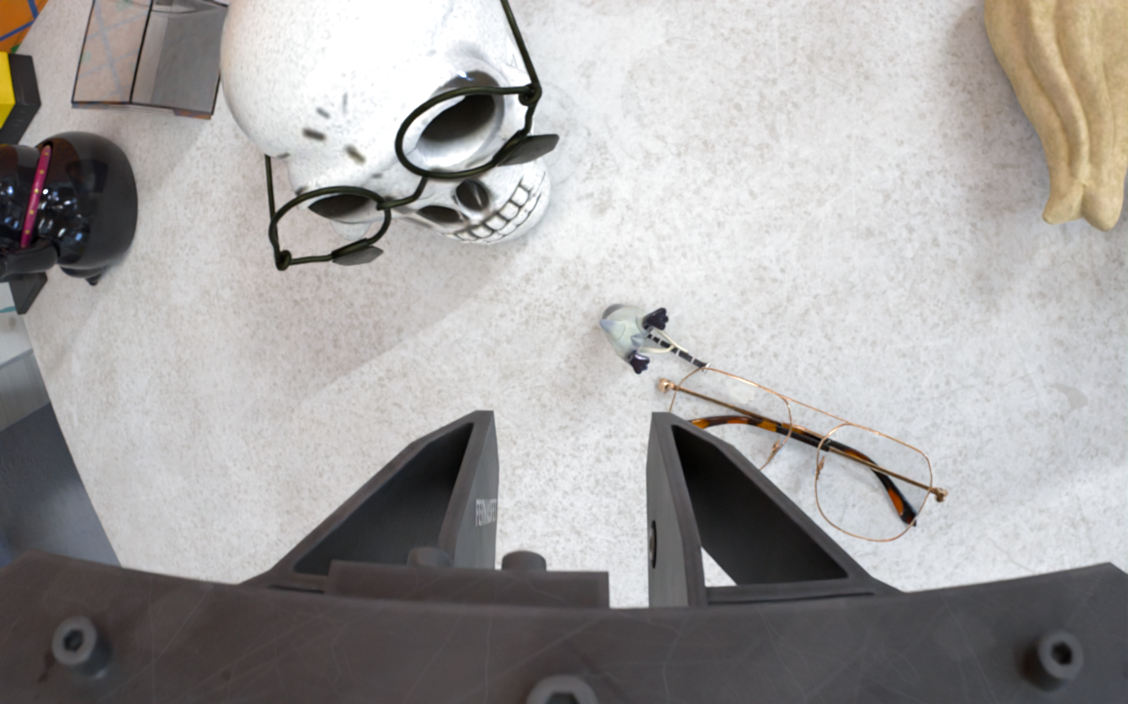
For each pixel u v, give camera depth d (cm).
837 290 32.4
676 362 35.4
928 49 29.2
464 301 38.6
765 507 10.1
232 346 44.8
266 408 44.4
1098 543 29.2
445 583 5.7
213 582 5.2
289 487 44.7
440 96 22.8
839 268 32.2
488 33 26.9
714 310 34.5
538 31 35.2
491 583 5.7
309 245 41.6
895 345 31.8
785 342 33.5
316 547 9.3
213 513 47.8
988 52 28.2
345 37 22.9
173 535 50.0
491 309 38.2
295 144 25.0
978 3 27.9
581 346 36.9
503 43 28.0
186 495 48.6
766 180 32.8
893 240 31.2
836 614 5.0
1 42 49.4
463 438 11.5
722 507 11.1
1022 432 30.2
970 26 28.3
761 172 32.8
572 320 36.8
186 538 49.4
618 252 35.6
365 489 10.0
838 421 33.2
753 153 32.8
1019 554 30.8
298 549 9.2
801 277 32.9
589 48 34.5
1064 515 29.8
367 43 23.0
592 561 38.3
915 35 29.3
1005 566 31.1
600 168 35.3
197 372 46.3
